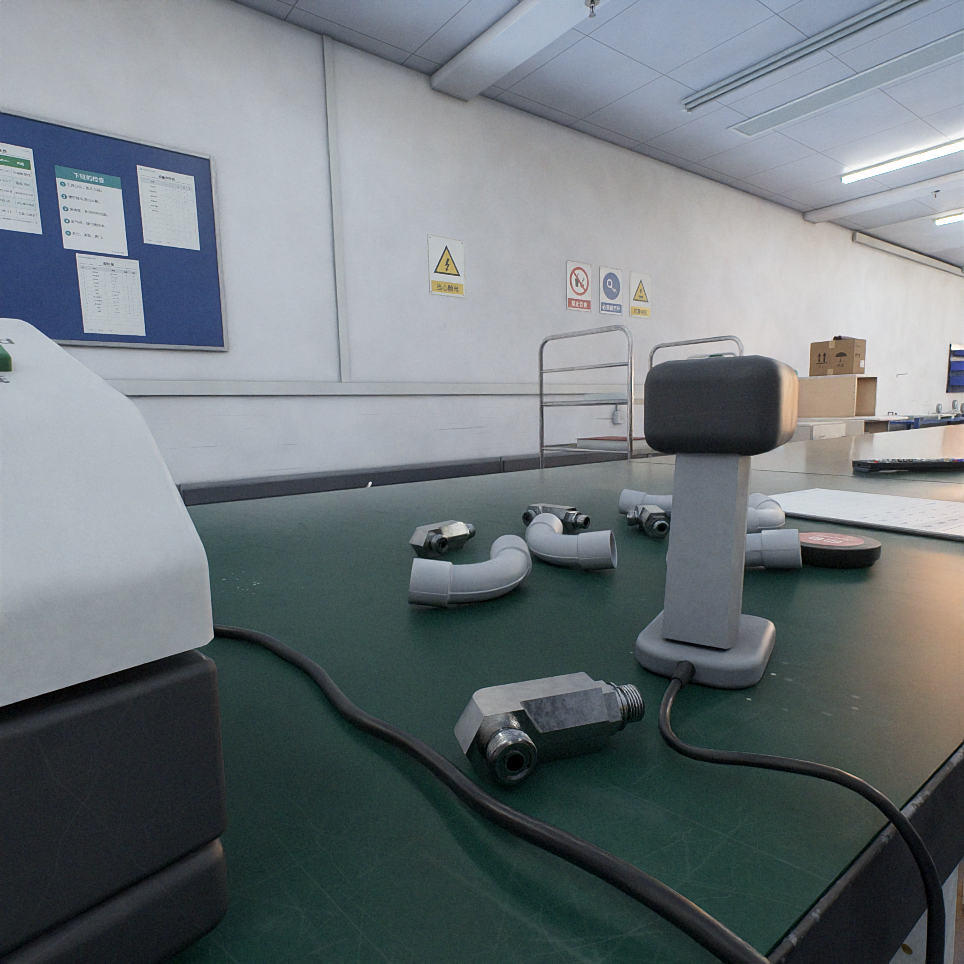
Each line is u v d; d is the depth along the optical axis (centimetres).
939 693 27.5
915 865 20.3
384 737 23.8
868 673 29.6
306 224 289.4
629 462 141.8
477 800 18.8
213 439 271.7
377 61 304.8
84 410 15.0
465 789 19.4
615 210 418.2
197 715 14.0
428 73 320.6
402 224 320.2
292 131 282.2
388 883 17.2
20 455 13.3
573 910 16.1
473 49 293.8
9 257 223.6
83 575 12.3
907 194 513.0
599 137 401.0
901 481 98.1
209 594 14.1
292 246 286.2
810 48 300.3
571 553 48.4
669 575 30.5
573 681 23.7
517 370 376.3
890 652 32.1
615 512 75.7
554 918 15.9
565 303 396.6
